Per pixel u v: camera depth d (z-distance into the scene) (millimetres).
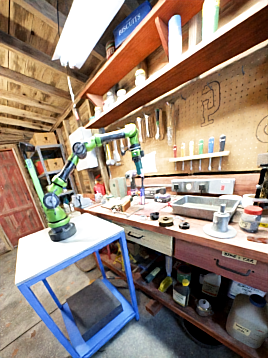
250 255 407
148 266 1292
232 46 513
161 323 1065
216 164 818
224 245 458
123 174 1476
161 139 1013
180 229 590
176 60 584
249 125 635
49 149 2459
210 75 657
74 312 1013
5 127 2334
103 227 798
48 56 1080
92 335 916
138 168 757
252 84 567
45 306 1397
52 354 974
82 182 2427
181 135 896
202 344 828
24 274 510
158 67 897
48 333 1128
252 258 405
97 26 653
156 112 905
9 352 1018
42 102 1717
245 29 437
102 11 564
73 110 1684
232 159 747
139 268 1311
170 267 1082
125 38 709
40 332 1144
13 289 1712
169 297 972
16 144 2522
